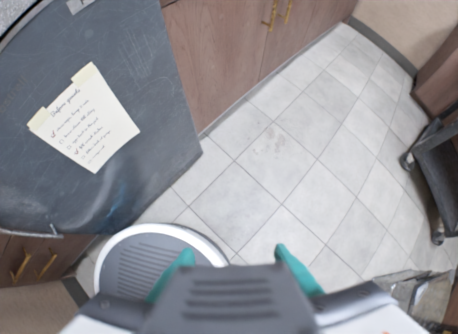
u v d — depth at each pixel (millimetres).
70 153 294
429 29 736
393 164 917
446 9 457
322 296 53
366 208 838
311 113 1017
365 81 1129
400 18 910
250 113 1011
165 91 412
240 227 821
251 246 793
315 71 1131
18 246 284
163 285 83
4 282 235
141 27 248
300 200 859
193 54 444
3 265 231
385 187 872
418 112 1067
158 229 570
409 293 419
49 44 147
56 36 148
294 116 1008
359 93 1085
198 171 905
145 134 463
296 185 884
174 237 564
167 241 559
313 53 1195
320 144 954
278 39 709
